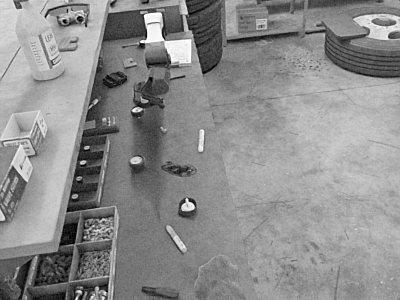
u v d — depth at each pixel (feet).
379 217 7.161
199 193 4.089
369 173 8.065
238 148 9.006
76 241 3.542
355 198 7.561
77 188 4.171
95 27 4.285
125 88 5.934
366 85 10.729
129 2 7.663
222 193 4.065
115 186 4.264
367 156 8.475
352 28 11.193
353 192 7.687
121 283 3.325
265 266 6.534
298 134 9.251
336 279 6.255
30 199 2.254
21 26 3.107
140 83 4.670
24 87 3.322
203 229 3.714
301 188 7.873
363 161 8.361
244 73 11.754
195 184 4.199
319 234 6.962
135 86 4.655
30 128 2.784
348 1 15.788
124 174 4.407
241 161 8.646
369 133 9.088
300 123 9.586
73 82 3.328
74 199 4.034
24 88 3.308
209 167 4.395
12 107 3.077
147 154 4.656
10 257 2.050
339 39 11.171
